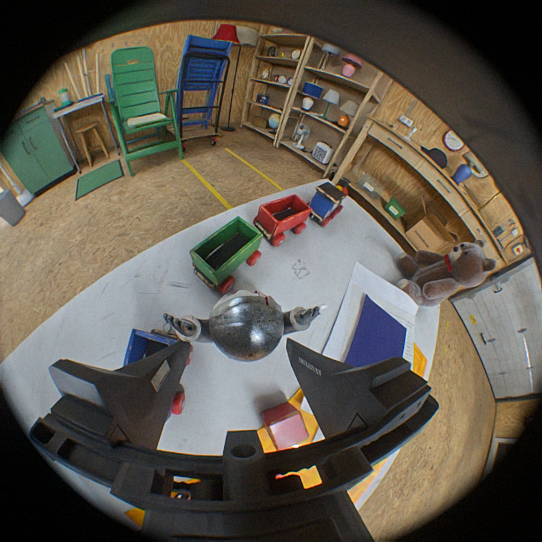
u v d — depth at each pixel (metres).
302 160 1.865
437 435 0.508
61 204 0.650
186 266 0.217
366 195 1.405
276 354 0.192
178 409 0.110
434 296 0.226
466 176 0.626
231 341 0.070
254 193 1.214
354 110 1.033
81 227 0.655
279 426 0.115
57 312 0.111
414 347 0.246
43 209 0.554
